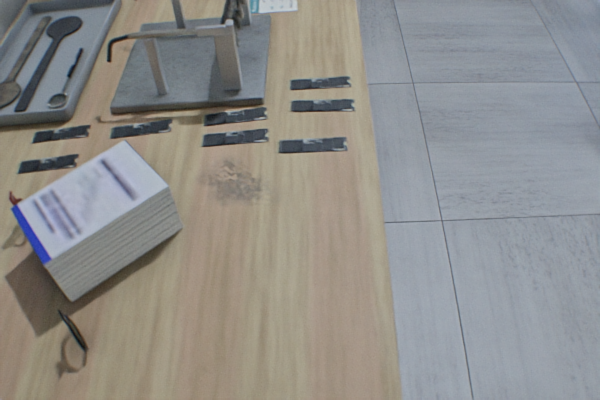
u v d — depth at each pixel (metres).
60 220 0.499
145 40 0.635
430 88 1.849
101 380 0.466
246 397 0.452
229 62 0.662
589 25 2.083
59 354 0.483
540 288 1.334
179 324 0.500
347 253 0.542
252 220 0.574
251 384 0.460
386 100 1.817
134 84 0.717
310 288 0.519
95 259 0.509
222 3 0.862
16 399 0.455
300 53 0.759
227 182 0.609
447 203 1.525
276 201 0.589
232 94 0.689
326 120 0.667
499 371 1.202
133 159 0.544
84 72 0.736
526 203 1.510
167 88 0.699
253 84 0.700
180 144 0.653
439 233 1.461
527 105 1.776
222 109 0.690
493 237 1.443
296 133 0.655
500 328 1.272
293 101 0.691
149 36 0.634
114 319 0.505
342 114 0.672
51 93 0.733
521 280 1.352
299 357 0.474
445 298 1.335
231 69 0.670
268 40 0.767
